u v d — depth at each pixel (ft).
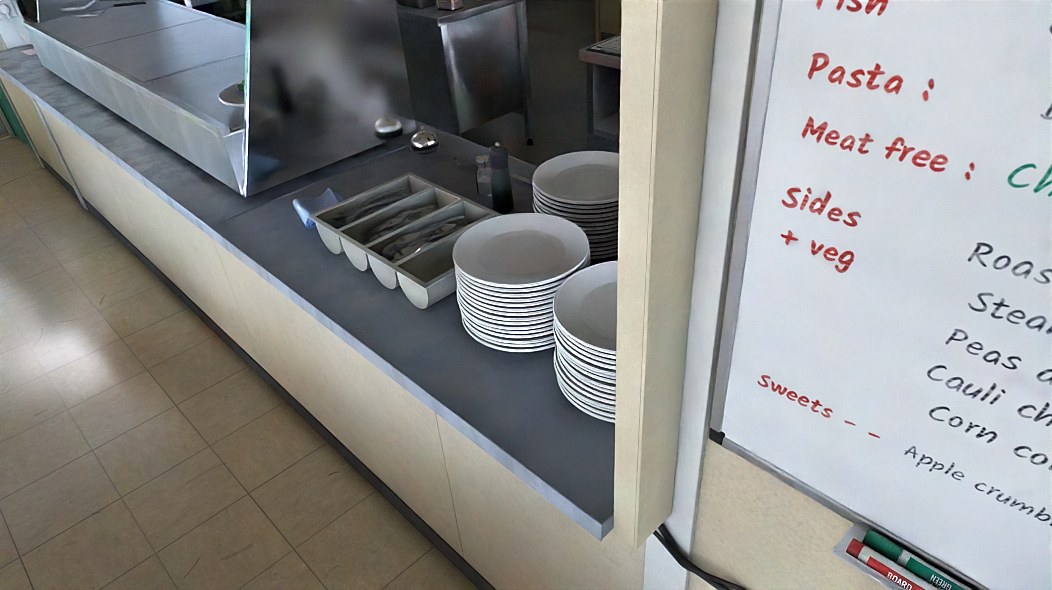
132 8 10.326
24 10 20.464
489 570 5.891
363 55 6.431
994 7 1.565
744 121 2.180
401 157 6.818
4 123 16.484
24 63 10.627
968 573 2.308
